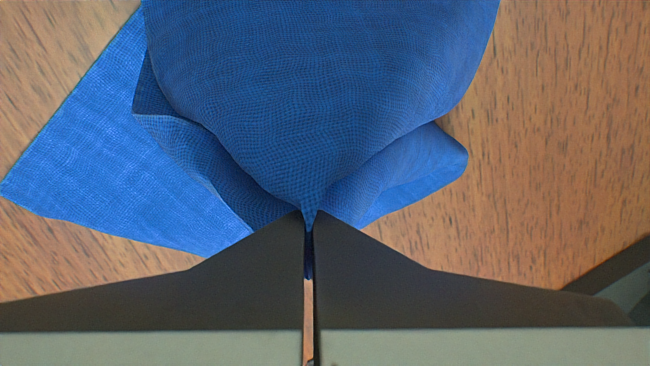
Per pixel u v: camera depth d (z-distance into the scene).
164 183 0.205
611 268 0.299
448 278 0.069
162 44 0.147
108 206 0.203
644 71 0.235
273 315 0.058
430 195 0.247
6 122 0.184
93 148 0.195
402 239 0.258
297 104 0.114
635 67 0.233
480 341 0.051
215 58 0.131
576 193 0.268
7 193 0.197
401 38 0.137
